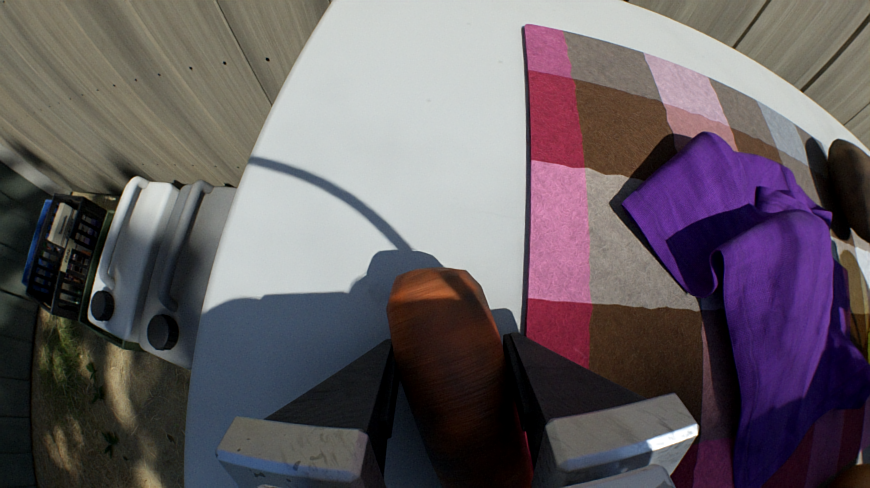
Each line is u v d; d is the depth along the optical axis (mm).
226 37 310
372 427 60
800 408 81
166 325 407
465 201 120
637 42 162
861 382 63
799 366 82
